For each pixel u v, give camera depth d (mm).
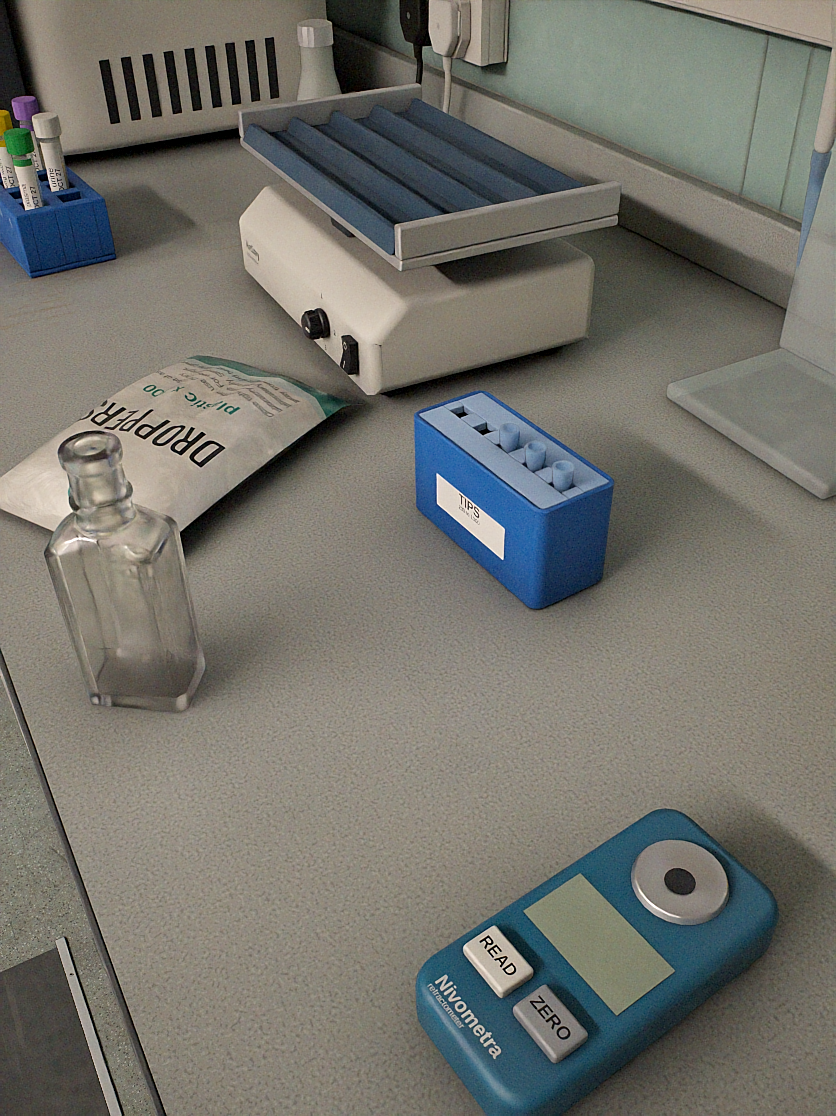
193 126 1098
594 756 446
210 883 399
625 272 845
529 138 1001
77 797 432
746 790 430
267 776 439
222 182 1031
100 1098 1213
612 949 344
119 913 389
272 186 806
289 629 512
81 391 702
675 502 592
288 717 466
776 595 527
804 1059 342
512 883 397
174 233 926
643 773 438
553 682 481
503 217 618
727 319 775
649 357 730
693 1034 350
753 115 777
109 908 390
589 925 351
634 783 434
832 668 485
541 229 636
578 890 361
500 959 337
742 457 628
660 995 332
